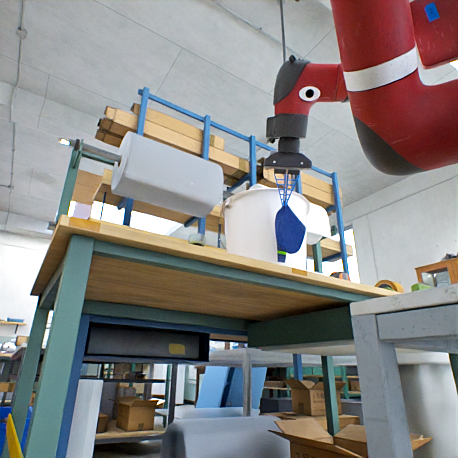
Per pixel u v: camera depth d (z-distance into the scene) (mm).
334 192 2073
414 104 523
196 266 629
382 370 341
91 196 5478
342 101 813
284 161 839
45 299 808
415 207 4350
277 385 4791
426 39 568
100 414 2701
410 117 526
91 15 2564
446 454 1145
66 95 3312
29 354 873
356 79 529
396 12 466
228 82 3127
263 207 921
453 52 538
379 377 341
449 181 4058
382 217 4732
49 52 2868
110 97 3325
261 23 2597
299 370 2120
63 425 972
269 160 843
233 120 3592
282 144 827
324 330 950
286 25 2608
